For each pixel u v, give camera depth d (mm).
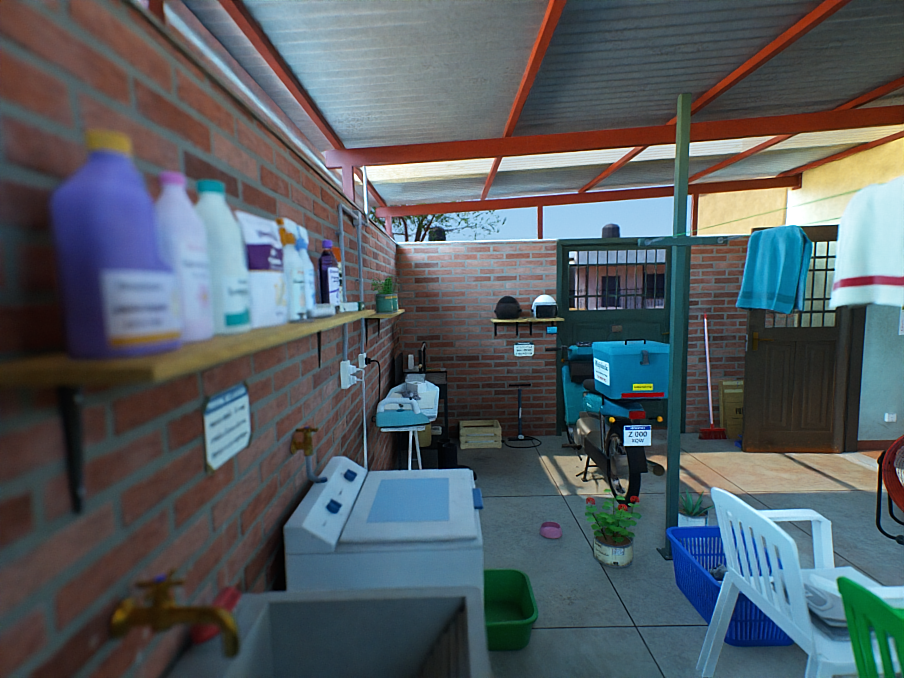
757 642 2075
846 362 4295
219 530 1060
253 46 1786
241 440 1164
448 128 2787
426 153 2874
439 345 4934
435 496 1569
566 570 2651
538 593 2458
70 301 543
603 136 2876
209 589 1012
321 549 1296
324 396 1946
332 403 2079
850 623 1277
